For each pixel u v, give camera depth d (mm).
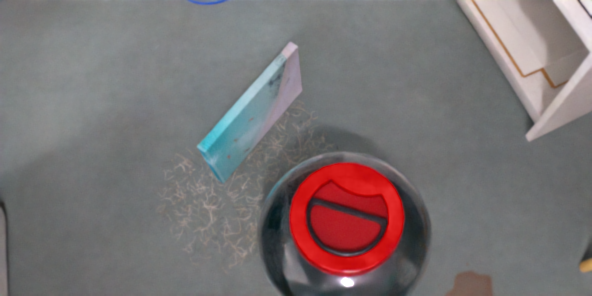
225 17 1420
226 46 1378
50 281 1116
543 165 1196
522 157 1208
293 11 1419
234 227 1165
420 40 1363
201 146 1036
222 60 1360
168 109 1303
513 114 1259
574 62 1188
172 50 1381
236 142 1140
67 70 1369
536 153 1211
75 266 1132
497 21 1246
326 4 1425
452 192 1180
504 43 1217
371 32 1379
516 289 1073
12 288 1108
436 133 1246
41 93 1341
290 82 1212
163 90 1328
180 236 1160
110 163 1244
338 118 1274
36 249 1151
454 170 1203
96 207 1195
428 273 1101
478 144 1229
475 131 1244
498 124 1249
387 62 1337
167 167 1235
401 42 1362
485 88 1294
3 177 1236
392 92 1299
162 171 1231
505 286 1077
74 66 1374
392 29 1381
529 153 1212
